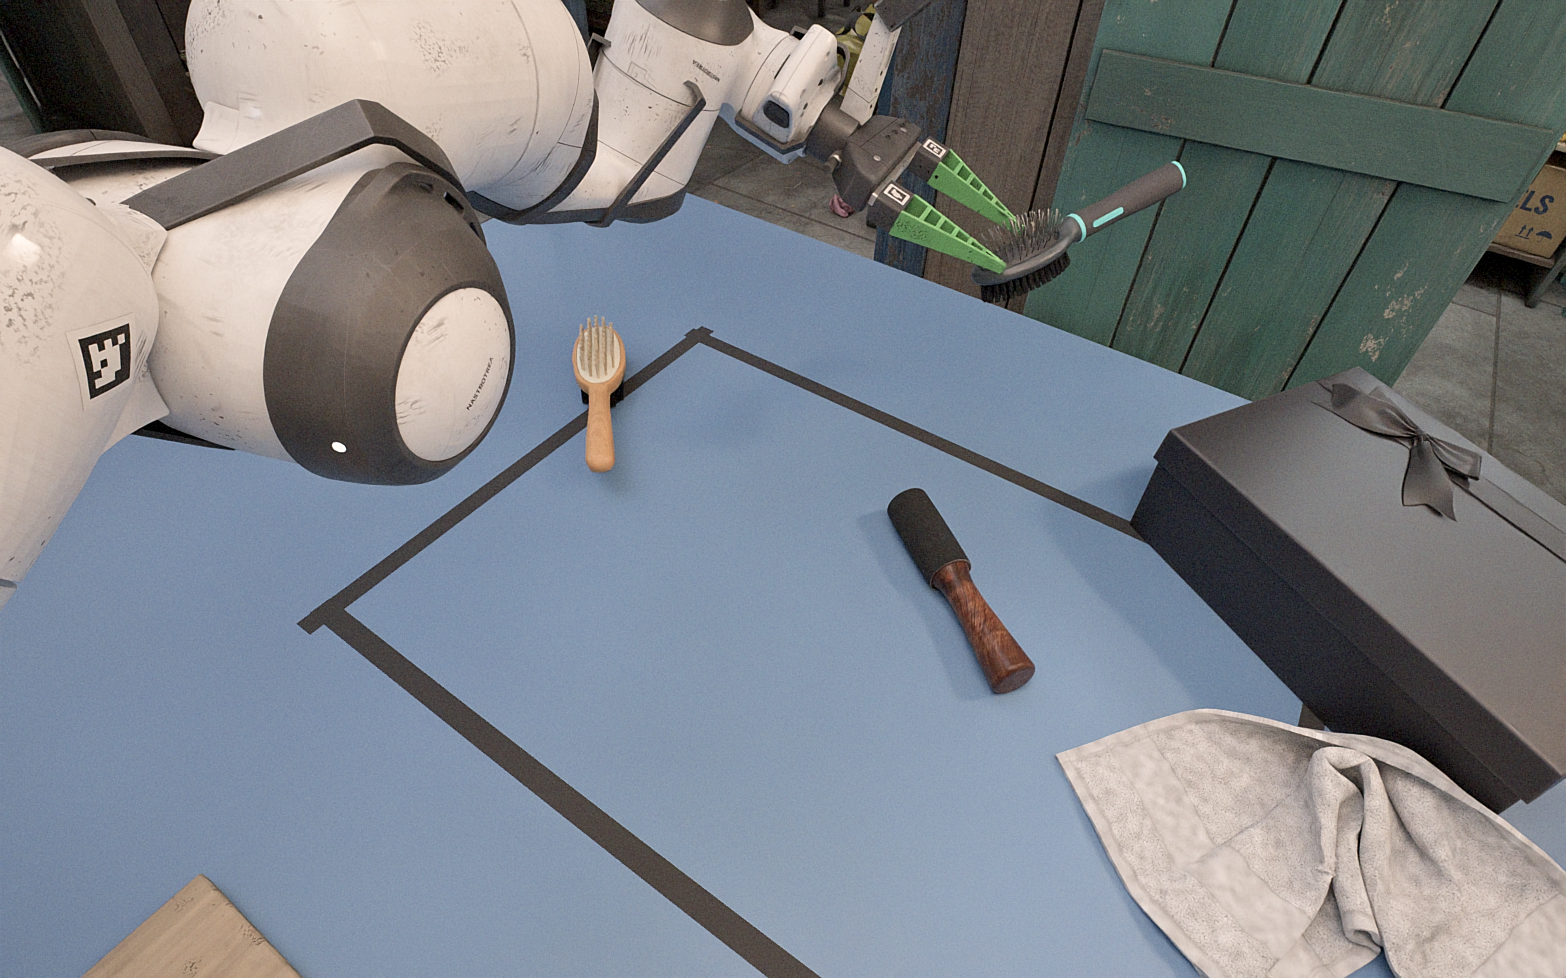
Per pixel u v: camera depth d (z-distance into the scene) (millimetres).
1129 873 566
